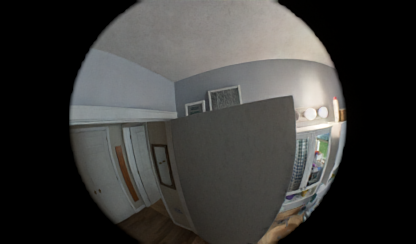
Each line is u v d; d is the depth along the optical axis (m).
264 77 0.574
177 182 0.846
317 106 0.394
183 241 0.646
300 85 0.469
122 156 1.289
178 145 0.709
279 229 0.320
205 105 0.750
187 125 0.598
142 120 0.545
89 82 0.177
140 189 1.396
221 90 0.675
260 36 0.338
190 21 0.260
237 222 0.359
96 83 0.222
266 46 0.411
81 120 0.154
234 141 0.373
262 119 0.291
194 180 0.603
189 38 0.366
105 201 0.556
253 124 0.315
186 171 0.666
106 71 0.265
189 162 0.621
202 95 0.756
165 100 0.733
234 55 0.537
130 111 0.425
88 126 0.711
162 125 0.938
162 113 0.674
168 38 0.337
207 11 0.212
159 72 0.635
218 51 0.494
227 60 0.596
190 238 0.735
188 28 0.299
